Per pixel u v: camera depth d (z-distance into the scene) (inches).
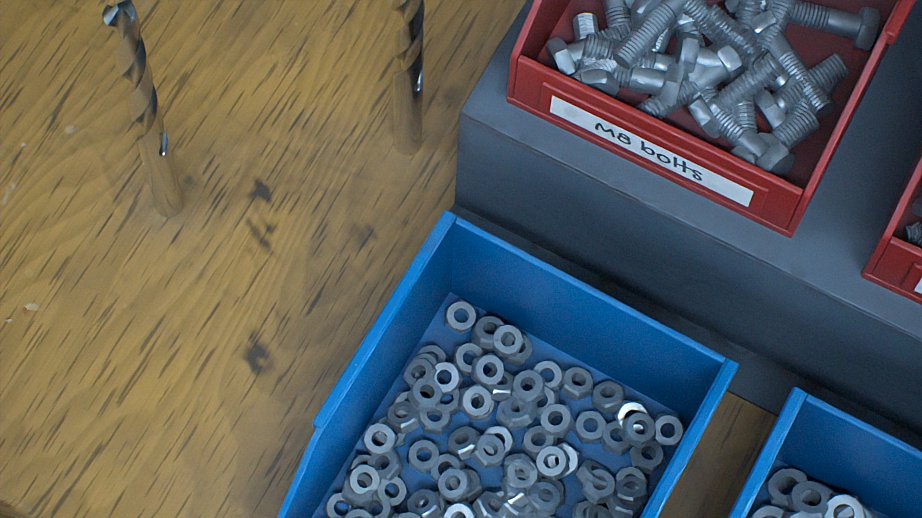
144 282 26.09
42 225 26.37
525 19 24.65
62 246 26.26
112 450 25.17
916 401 24.66
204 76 27.32
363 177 26.78
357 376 23.09
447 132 27.08
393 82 25.23
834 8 24.66
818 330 24.33
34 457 25.10
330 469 24.33
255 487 25.03
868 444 23.29
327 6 27.81
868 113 24.26
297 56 27.48
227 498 24.96
